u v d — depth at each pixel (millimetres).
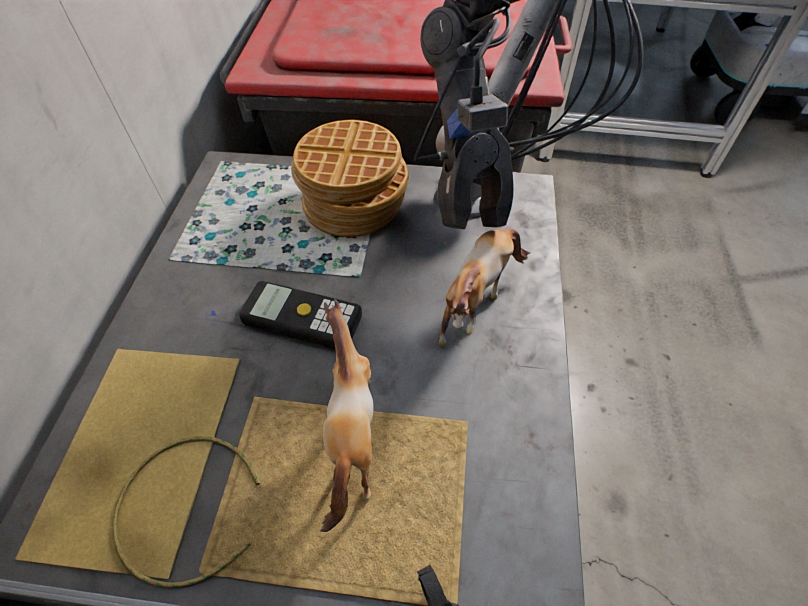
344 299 780
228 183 941
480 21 608
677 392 1554
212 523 586
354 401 540
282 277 807
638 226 1981
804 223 1987
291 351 725
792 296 1771
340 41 1005
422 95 950
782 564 1263
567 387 688
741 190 2105
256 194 922
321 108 995
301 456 629
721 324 1703
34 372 694
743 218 2005
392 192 814
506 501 599
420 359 716
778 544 1292
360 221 817
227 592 544
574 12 1714
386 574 549
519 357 716
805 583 1236
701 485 1385
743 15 2204
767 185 2123
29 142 650
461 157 629
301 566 555
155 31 891
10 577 552
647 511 1346
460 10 598
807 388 1557
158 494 603
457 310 594
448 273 809
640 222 1994
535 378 696
